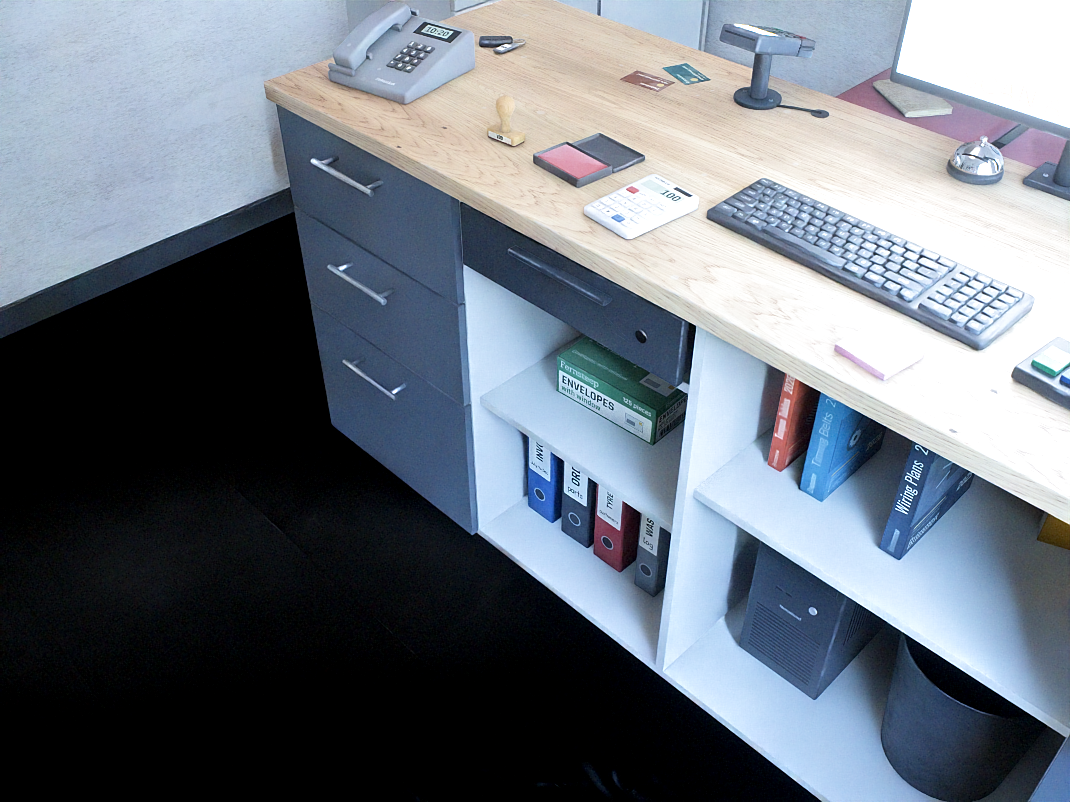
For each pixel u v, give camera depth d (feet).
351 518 7.712
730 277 4.554
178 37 9.358
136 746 6.266
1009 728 4.943
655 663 6.261
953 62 4.908
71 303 9.786
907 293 4.341
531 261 5.095
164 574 7.302
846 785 5.646
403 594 7.162
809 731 5.902
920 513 4.754
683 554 5.586
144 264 10.156
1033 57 4.631
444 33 6.167
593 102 5.942
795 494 5.240
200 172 10.171
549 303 5.241
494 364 6.351
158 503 7.834
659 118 5.779
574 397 6.338
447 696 6.536
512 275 5.360
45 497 7.884
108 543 7.525
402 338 6.503
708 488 5.275
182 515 7.738
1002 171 5.213
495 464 6.877
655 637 6.408
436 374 6.402
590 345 6.338
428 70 5.981
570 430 6.156
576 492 6.715
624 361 6.216
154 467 8.135
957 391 3.951
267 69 10.169
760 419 5.478
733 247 4.743
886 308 4.372
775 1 11.585
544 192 5.138
